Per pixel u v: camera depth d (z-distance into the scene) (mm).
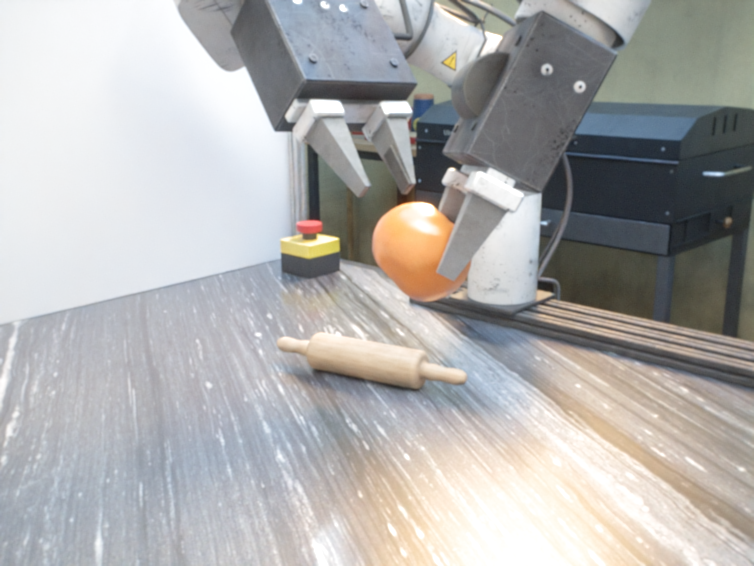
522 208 1141
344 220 3624
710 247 2676
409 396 947
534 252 1172
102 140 1253
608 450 825
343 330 1160
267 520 711
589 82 509
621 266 2888
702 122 2130
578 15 519
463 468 791
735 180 2324
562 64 506
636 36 2702
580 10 519
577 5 512
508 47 543
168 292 1339
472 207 512
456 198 595
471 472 784
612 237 2237
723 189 2284
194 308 1259
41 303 1231
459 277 546
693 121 2106
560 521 707
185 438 856
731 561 659
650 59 2686
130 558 665
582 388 967
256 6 594
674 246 2147
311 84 566
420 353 955
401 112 607
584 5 511
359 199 3655
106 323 1198
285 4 590
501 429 868
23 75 1160
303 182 1513
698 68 2595
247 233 1469
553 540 682
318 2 608
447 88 3225
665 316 2193
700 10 2561
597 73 508
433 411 910
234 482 771
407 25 684
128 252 1314
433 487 759
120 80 1257
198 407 926
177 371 1025
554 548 671
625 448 829
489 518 711
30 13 1153
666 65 2657
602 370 1018
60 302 1251
